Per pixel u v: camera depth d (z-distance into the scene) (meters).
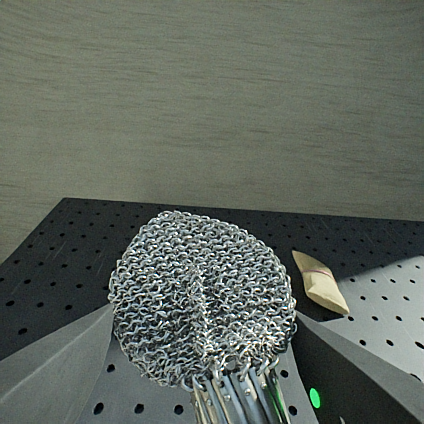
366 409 0.060
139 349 0.097
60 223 0.667
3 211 1.035
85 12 0.727
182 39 0.767
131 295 0.106
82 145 0.915
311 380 0.081
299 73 0.821
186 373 0.078
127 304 0.101
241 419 0.068
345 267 0.623
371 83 0.836
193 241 0.112
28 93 0.824
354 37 0.772
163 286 0.100
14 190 0.991
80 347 0.071
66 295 0.479
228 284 0.103
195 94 0.845
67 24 0.740
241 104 0.863
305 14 0.741
